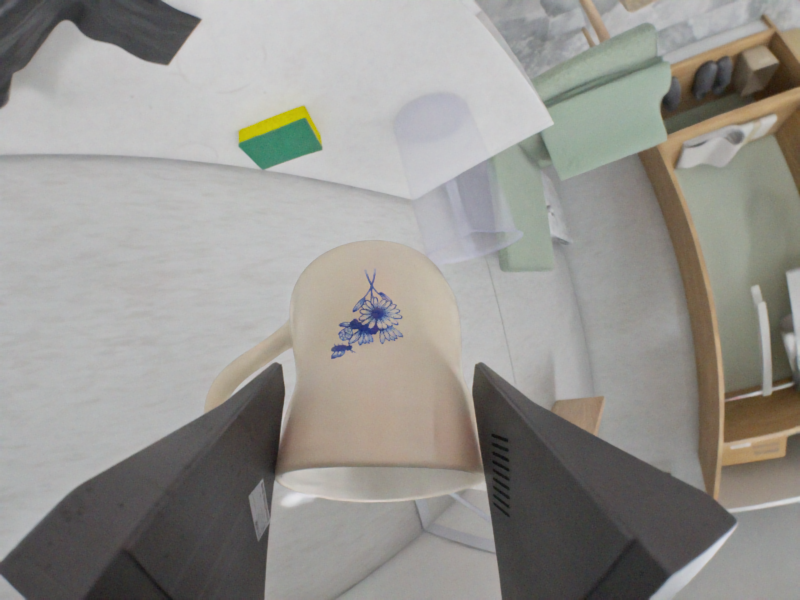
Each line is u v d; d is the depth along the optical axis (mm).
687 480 1026
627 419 1358
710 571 488
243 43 159
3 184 110
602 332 1485
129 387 189
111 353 184
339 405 74
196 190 277
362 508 322
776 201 677
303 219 378
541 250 746
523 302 870
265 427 70
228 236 297
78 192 176
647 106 470
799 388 487
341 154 357
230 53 163
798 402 479
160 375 214
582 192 1503
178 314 241
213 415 54
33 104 93
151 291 225
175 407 216
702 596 404
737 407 768
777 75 387
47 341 140
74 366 155
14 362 111
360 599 242
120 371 187
